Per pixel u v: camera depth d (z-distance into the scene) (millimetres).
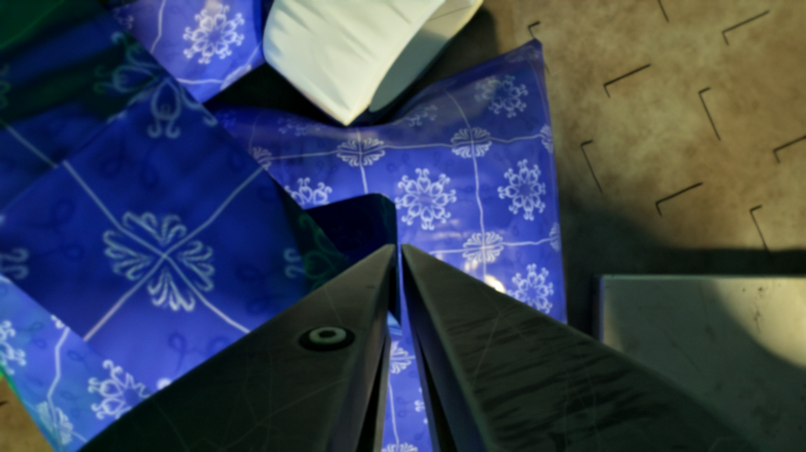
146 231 95
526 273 261
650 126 315
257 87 315
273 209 97
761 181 316
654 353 302
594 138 315
